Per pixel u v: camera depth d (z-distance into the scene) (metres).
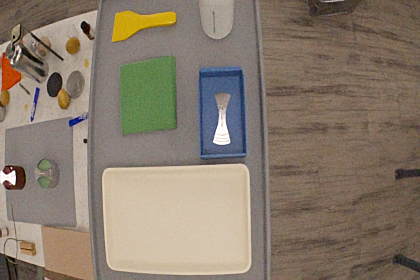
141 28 0.654
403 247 1.452
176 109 0.645
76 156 0.763
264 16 1.582
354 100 1.539
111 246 0.605
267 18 1.581
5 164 0.757
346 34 1.579
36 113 0.776
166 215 0.621
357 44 1.575
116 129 0.640
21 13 1.604
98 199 0.624
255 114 0.644
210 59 0.656
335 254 1.456
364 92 1.544
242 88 0.603
